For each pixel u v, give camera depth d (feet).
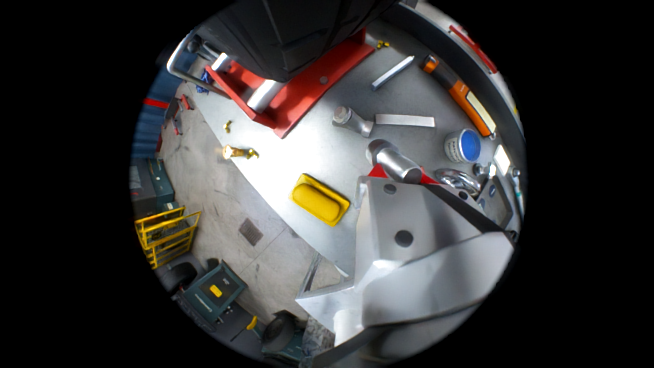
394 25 0.827
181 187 5.200
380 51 0.894
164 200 4.726
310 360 2.206
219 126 1.172
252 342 3.862
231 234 4.772
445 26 2.683
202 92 1.193
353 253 1.081
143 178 3.640
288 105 1.010
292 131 1.064
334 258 1.109
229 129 1.153
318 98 0.987
